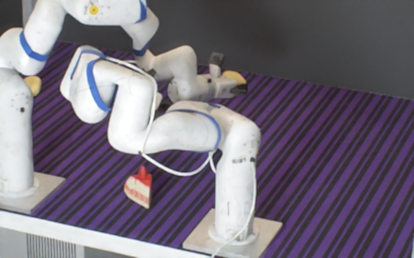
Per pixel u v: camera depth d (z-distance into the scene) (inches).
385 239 122.52
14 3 166.36
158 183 132.34
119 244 122.61
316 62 157.43
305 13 155.39
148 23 127.78
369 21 152.68
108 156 138.01
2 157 126.46
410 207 128.73
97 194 129.75
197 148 113.12
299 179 133.96
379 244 121.60
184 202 128.58
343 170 136.19
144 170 127.27
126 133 109.63
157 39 164.63
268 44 158.93
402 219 126.33
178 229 123.39
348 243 121.63
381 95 155.59
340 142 142.73
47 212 125.95
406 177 134.99
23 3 168.29
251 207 119.57
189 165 136.43
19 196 127.44
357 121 148.19
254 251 118.67
